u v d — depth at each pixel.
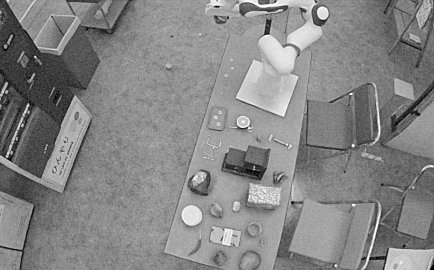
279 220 1.550
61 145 2.149
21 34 1.425
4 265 1.751
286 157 1.686
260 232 1.454
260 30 2.842
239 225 1.548
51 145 2.033
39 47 2.151
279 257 2.032
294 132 1.744
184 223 1.562
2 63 1.332
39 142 2.046
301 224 1.776
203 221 1.563
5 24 1.251
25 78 1.578
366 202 1.594
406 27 2.351
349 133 2.000
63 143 2.172
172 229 1.550
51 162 2.051
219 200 1.605
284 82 1.864
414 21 2.646
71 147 2.300
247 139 1.737
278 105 1.802
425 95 1.897
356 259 1.423
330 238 1.729
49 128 2.074
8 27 1.287
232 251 1.495
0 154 1.585
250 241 1.513
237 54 1.974
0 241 1.745
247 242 1.511
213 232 1.526
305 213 1.802
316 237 1.738
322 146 1.976
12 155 1.635
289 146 1.695
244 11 1.384
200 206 1.595
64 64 2.331
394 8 2.710
